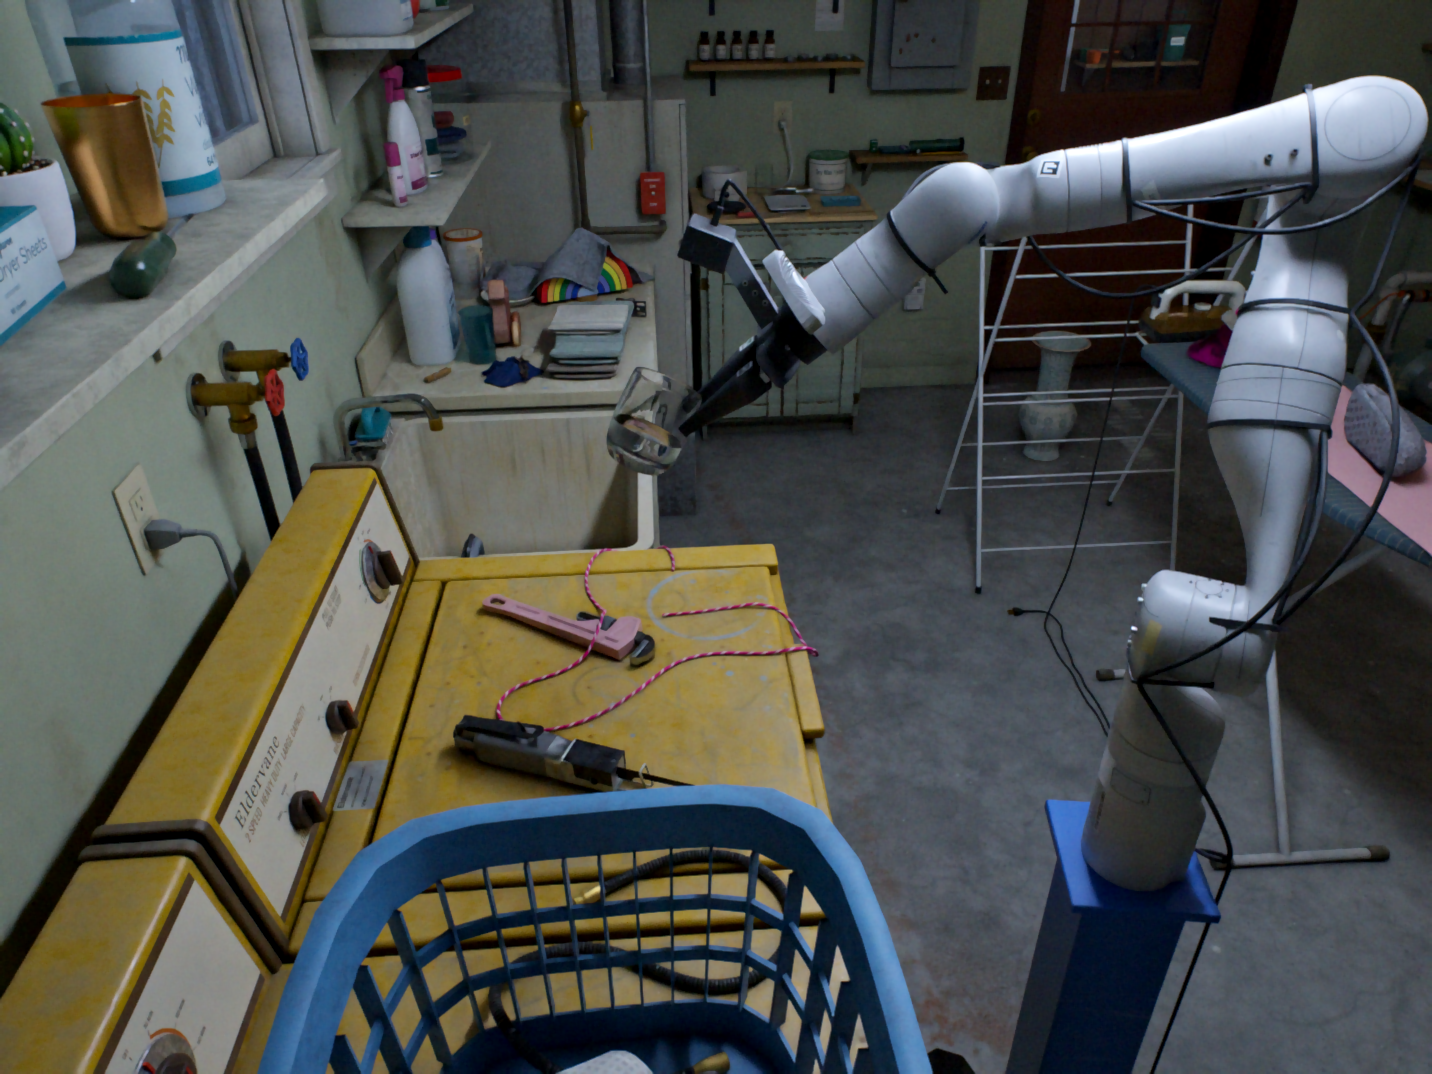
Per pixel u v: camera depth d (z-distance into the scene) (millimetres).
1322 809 2307
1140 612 867
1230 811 2303
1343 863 2178
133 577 1173
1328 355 820
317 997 638
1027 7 3614
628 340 2374
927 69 3617
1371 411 1844
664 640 1350
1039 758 2449
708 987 907
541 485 2181
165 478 1258
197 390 1337
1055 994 1096
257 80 1804
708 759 1159
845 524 3392
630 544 2264
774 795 767
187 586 1302
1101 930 1017
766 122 3761
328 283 1921
